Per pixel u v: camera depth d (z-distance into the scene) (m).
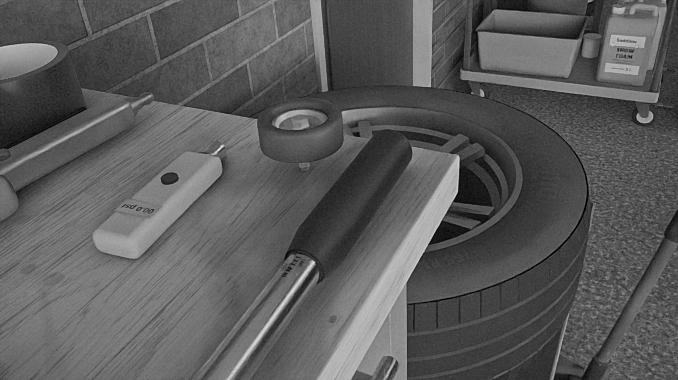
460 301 0.689
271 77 1.317
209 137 0.497
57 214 0.417
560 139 0.961
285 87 1.378
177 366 0.297
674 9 1.993
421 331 0.700
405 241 0.367
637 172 2.014
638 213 1.829
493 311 0.708
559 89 2.295
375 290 0.333
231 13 1.146
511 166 0.921
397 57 2.097
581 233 0.793
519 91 2.595
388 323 0.491
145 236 0.367
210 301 0.334
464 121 1.043
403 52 2.164
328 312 0.320
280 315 0.293
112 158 0.478
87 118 0.478
